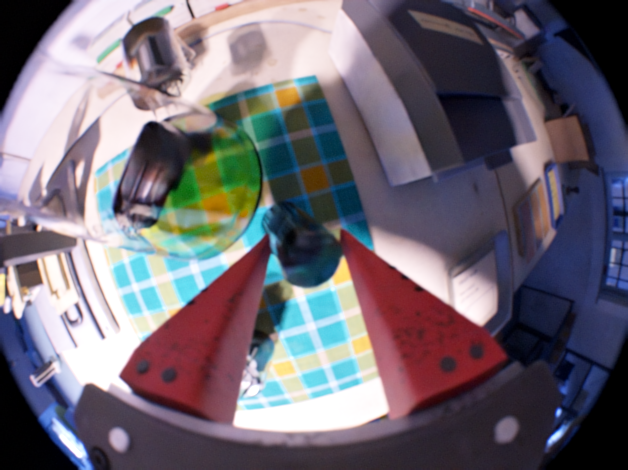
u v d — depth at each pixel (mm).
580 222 506
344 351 199
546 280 911
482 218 214
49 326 133
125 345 176
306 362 196
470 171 208
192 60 164
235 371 52
